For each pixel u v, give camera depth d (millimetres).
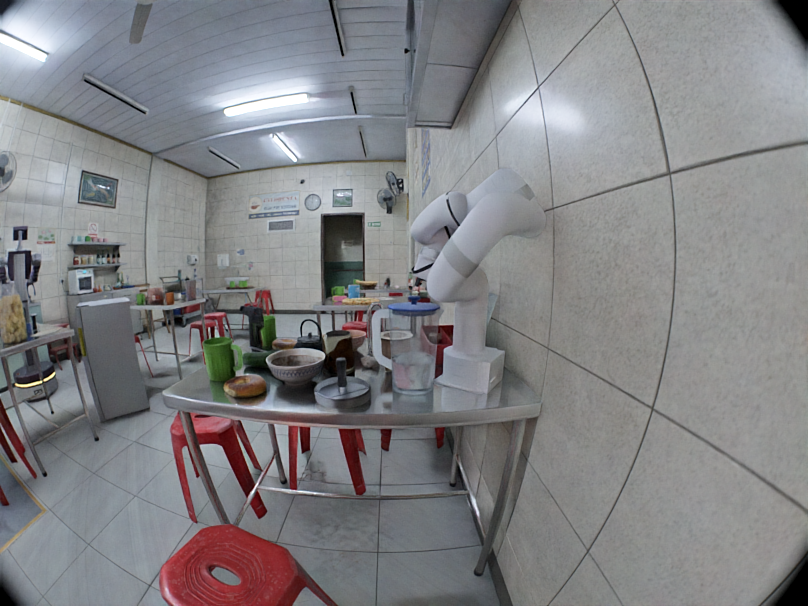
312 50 2099
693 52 109
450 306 1600
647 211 271
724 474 118
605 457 332
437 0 503
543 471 514
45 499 396
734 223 139
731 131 110
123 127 2416
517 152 655
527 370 652
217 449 1322
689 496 155
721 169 140
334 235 7136
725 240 154
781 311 87
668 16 110
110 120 2104
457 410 532
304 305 5967
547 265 562
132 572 394
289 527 877
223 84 2356
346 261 7228
